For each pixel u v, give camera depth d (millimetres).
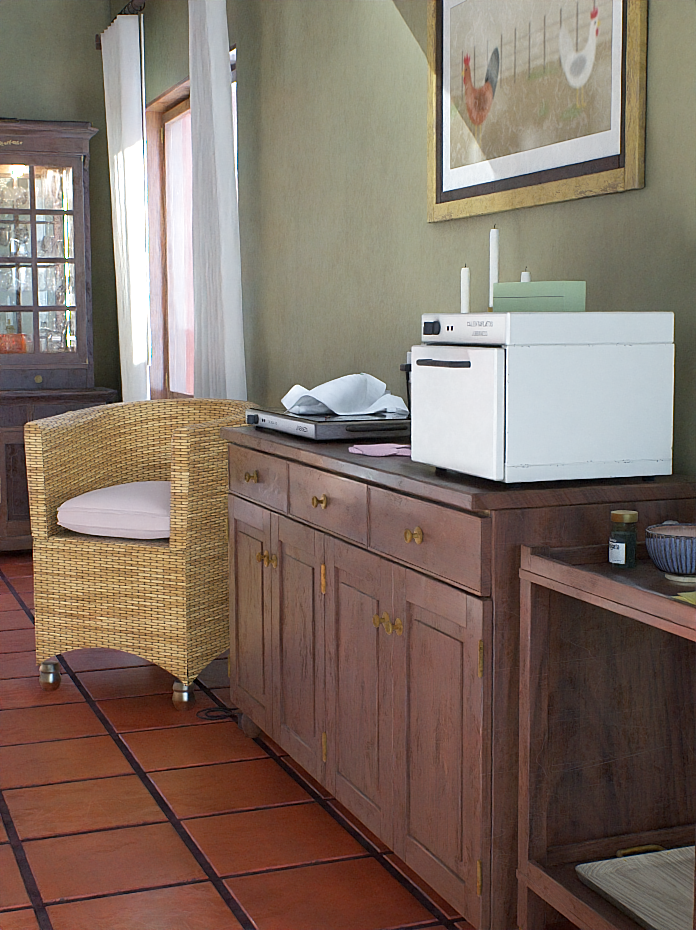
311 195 4488
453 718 2442
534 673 2252
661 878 2263
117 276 6653
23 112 7291
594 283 2862
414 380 2617
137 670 4544
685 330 2566
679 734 2473
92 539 4184
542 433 2341
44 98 7322
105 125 7450
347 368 4244
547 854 2326
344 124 4180
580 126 2871
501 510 2300
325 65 4314
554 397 2343
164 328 6907
